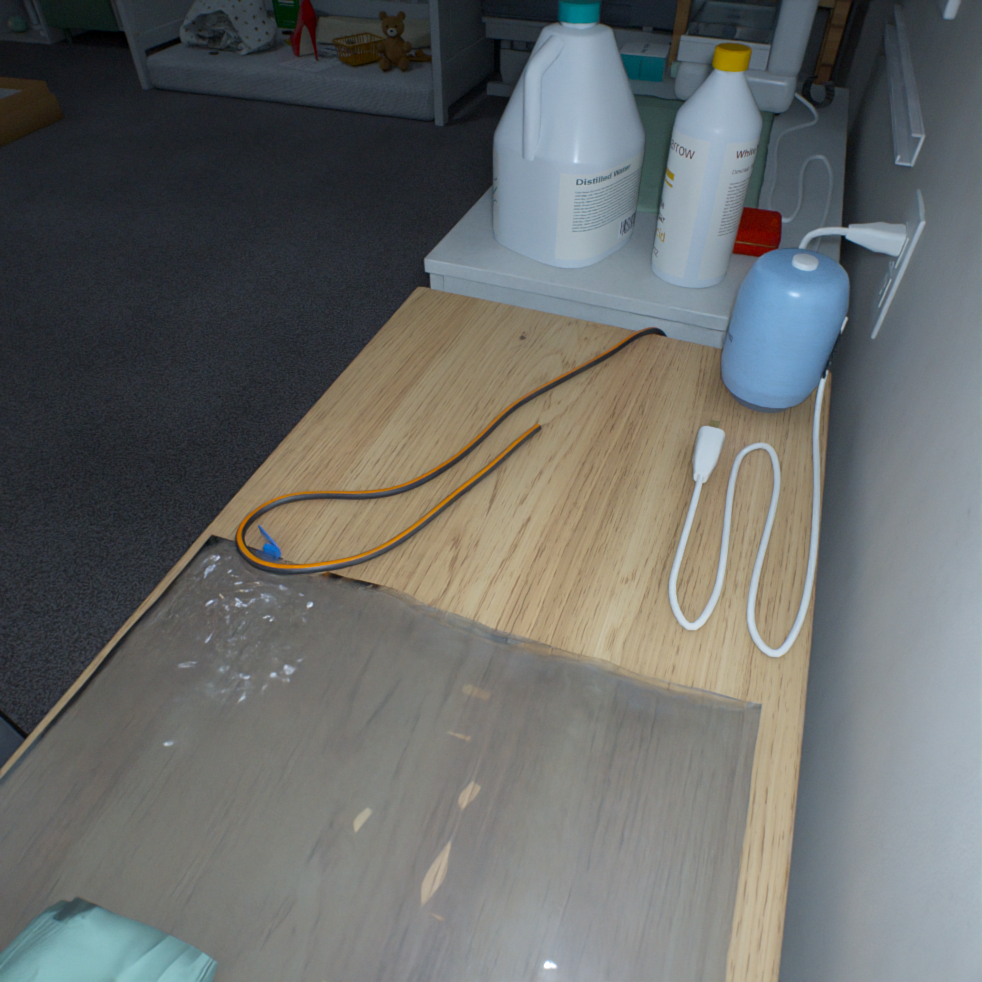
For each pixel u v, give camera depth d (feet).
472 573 1.667
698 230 2.413
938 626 1.089
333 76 8.609
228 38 9.212
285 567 1.616
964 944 0.764
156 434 4.587
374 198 7.063
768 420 2.051
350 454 1.952
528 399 2.093
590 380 2.182
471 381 2.179
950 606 1.065
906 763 1.064
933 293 1.609
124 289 5.865
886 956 0.940
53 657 3.437
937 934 0.827
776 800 1.298
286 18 10.121
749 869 1.216
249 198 7.086
